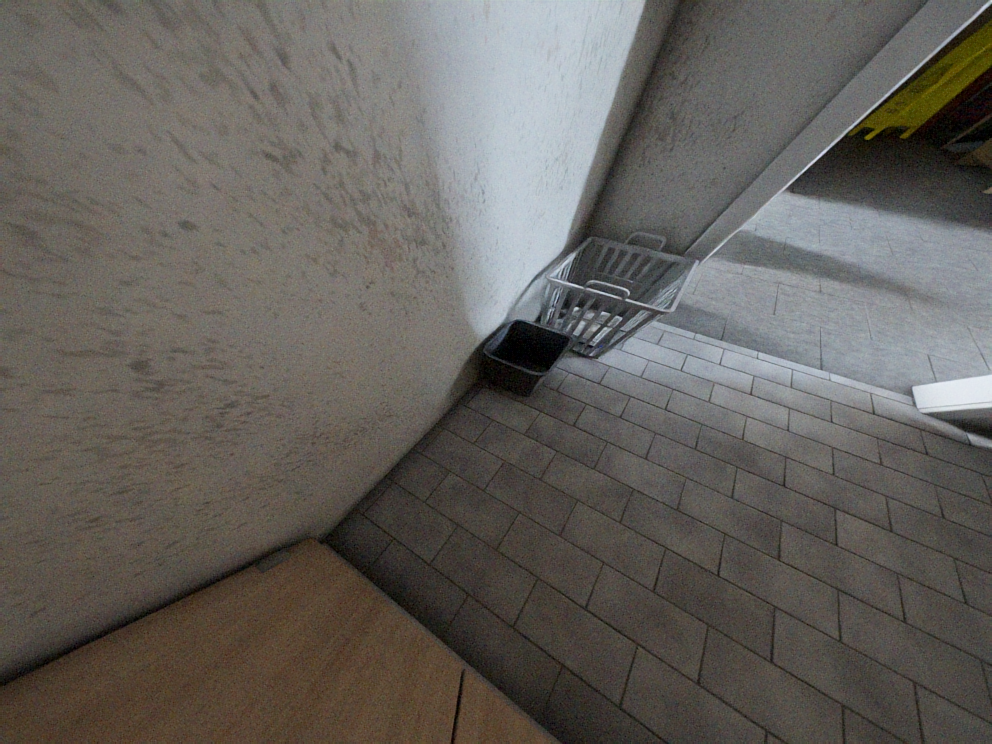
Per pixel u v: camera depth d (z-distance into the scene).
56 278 0.082
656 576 0.421
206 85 0.082
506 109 0.187
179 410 0.136
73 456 0.113
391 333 0.243
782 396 0.627
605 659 0.365
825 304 0.840
